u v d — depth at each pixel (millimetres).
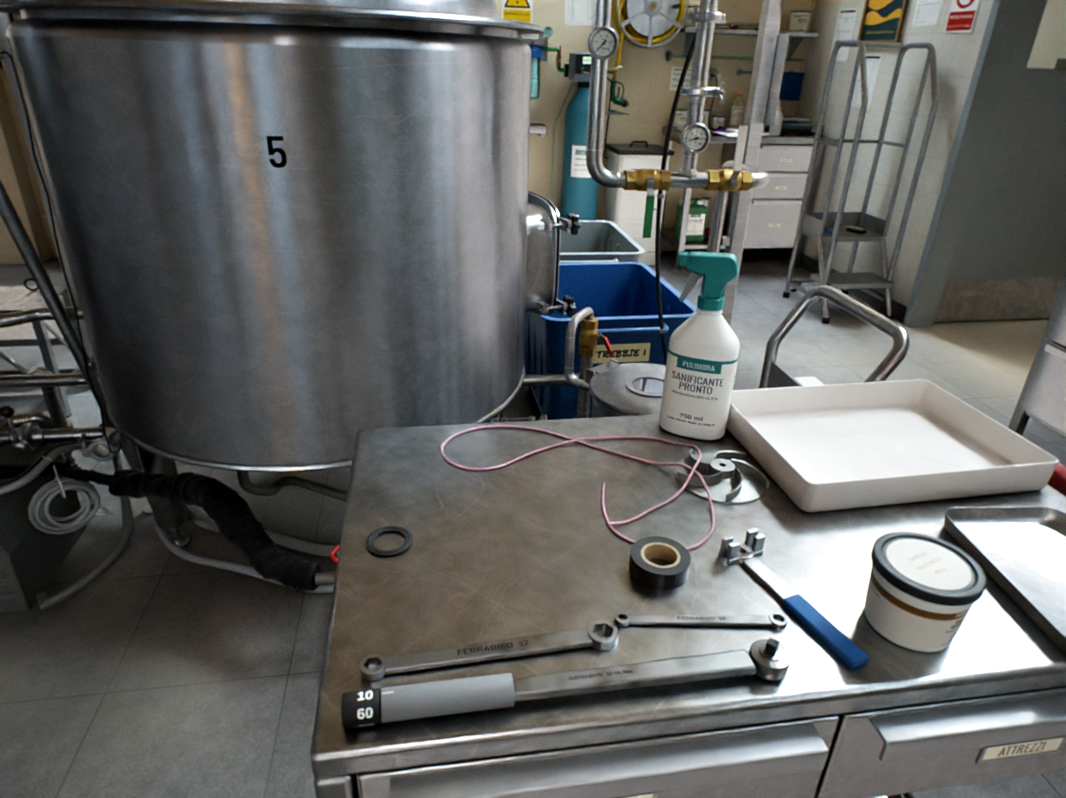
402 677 592
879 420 1043
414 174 1386
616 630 634
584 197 4763
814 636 649
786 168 4646
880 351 3610
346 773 537
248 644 1716
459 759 551
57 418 2165
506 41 1495
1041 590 714
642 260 4953
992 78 3396
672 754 575
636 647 630
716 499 842
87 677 1613
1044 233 3886
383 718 539
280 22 1209
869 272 4165
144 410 1563
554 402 2428
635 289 2936
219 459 1550
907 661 625
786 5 4731
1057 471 947
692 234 4870
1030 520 821
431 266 1490
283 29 1196
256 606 1833
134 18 1199
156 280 1381
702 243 4873
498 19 1384
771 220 4793
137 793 1367
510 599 681
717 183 1702
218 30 1175
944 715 618
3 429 1928
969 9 3435
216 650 1696
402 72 1296
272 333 1413
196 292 1375
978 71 3386
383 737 540
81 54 1219
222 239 1324
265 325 1404
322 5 1257
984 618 677
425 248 1464
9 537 1739
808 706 590
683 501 841
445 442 946
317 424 1519
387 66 1277
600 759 569
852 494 821
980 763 672
